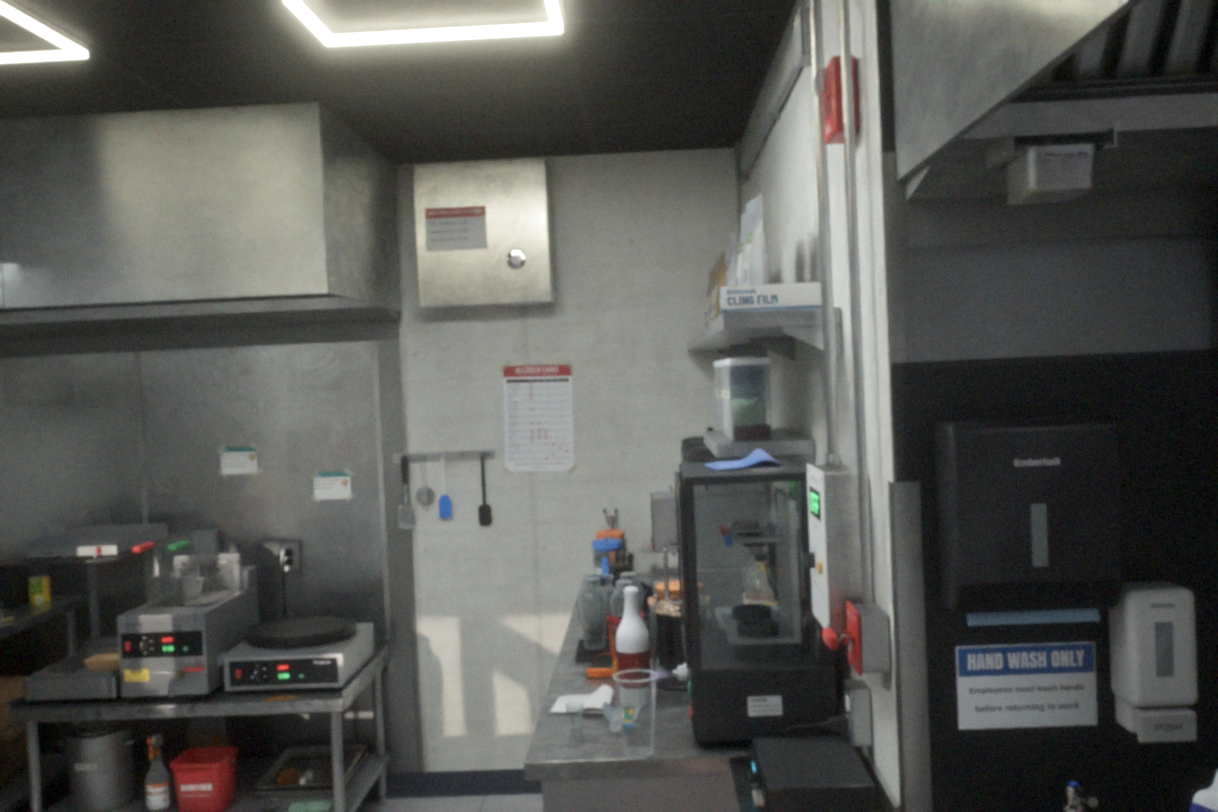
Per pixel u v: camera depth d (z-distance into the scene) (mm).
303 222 3694
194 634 4102
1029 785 1972
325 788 4402
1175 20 1584
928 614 1969
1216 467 1947
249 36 2976
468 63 3318
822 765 2143
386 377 4804
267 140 3690
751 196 4266
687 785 2450
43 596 4647
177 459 4839
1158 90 1632
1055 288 1948
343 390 4809
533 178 4575
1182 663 1866
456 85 3558
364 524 4822
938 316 1955
